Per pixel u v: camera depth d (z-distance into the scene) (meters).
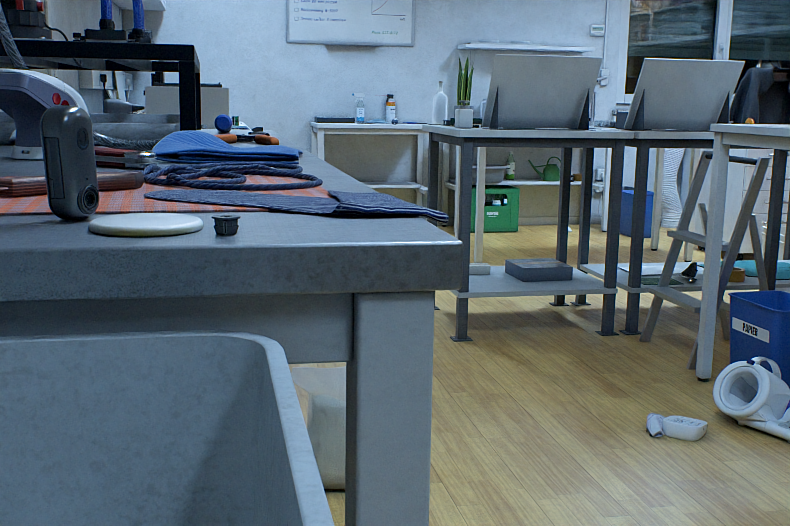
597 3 6.880
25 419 0.406
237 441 0.420
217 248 0.421
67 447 0.411
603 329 3.798
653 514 2.148
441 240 0.446
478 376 3.192
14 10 1.121
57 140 0.472
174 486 0.423
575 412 2.841
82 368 0.408
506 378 3.174
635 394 3.026
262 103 6.506
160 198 0.577
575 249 5.948
